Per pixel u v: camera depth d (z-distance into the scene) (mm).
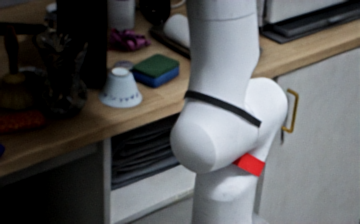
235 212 1360
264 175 2039
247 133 1256
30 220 1943
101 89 1615
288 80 1901
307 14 2041
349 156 2344
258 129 1282
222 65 1194
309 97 2011
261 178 2050
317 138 2147
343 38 2006
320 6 2027
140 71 1642
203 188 1344
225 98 1208
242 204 1358
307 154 2151
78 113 1526
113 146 1735
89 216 1721
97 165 1611
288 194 2184
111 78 1554
